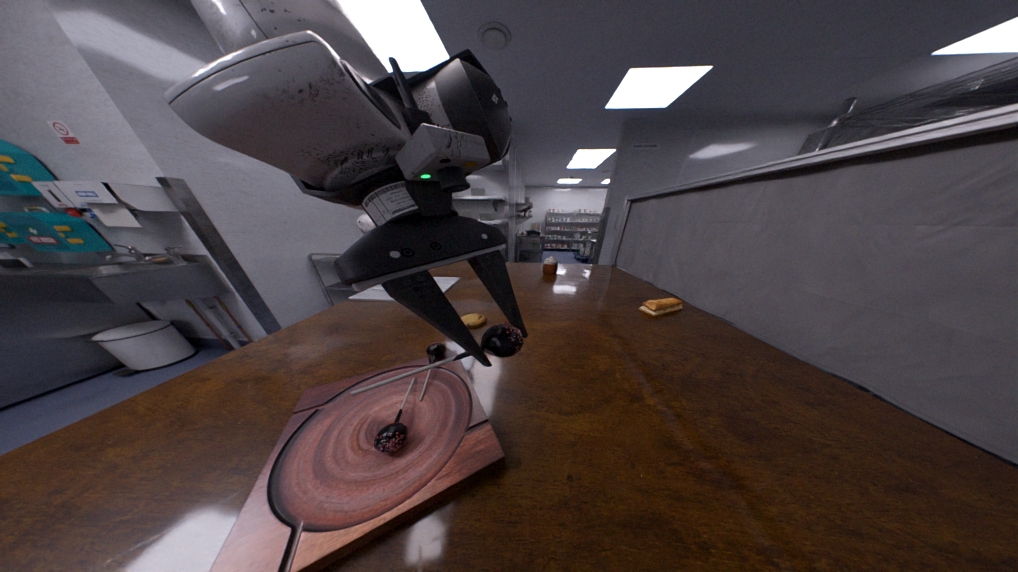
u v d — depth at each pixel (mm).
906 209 353
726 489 239
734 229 638
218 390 363
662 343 527
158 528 202
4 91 884
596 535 203
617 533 204
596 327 601
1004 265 283
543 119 2197
